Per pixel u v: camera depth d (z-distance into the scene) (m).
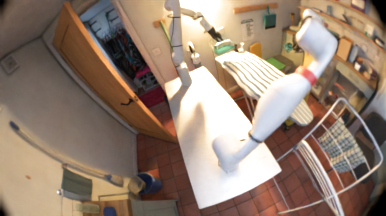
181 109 0.939
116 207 0.522
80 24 0.466
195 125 0.803
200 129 0.771
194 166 0.627
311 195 0.649
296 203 0.693
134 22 0.939
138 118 1.435
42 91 0.594
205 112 0.845
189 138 0.754
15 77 0.279
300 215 0.573
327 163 0.744
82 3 0.580
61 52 0.766
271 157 0.508
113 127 1.577
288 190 0.836
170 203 1.000
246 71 0.959
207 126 0.768
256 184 0.456
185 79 1.044
